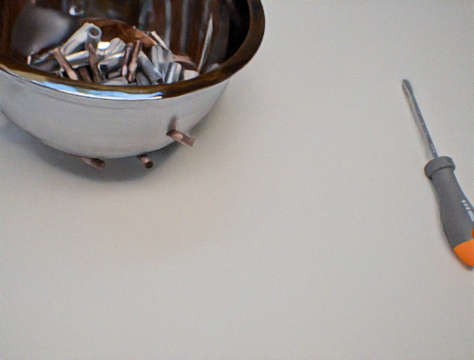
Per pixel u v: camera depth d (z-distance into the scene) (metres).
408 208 0.535
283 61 0.585
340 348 0.458
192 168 0.504
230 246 0.477
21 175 0.465
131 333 0.427
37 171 0.470
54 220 0.454
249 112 0.546
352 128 0.565
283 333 0.453
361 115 0.575
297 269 0.481
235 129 0.533
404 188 0.545
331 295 0.477
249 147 0.527
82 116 0.369
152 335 0.430
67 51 0.508
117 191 0.478
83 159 0.446
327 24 0.624
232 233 0.483
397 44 0.634
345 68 0.600
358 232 0.511
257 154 0.526
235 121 0.537
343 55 0.608
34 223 0.449
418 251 0.516
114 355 0.417
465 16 0.682
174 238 0.470
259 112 0.548
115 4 0.528
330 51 0.606
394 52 0.627
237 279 0.465
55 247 0.444
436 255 0.518
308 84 0.578
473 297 0.506
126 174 0.487
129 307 0.436
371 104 0.585
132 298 0.439
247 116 0.543
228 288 0.460
